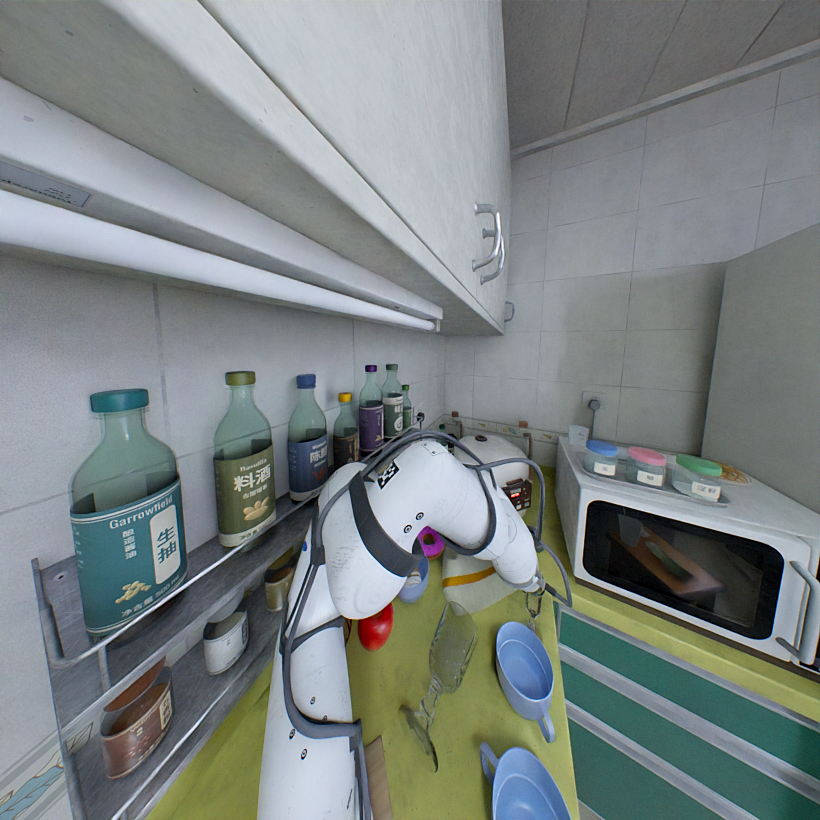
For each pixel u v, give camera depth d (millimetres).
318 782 171
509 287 1075
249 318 345
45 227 66
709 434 733
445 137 217
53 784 213
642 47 657
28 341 191
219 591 247
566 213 952
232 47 62
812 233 497
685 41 643
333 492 248
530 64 701
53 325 201
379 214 127
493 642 452
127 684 184
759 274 604
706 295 785
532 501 873
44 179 66
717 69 705
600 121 859
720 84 723
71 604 214
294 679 219
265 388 372
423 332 958
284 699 197
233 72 63
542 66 705
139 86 59
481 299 448
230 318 323
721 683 452
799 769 413
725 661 431
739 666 424
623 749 539
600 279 916
